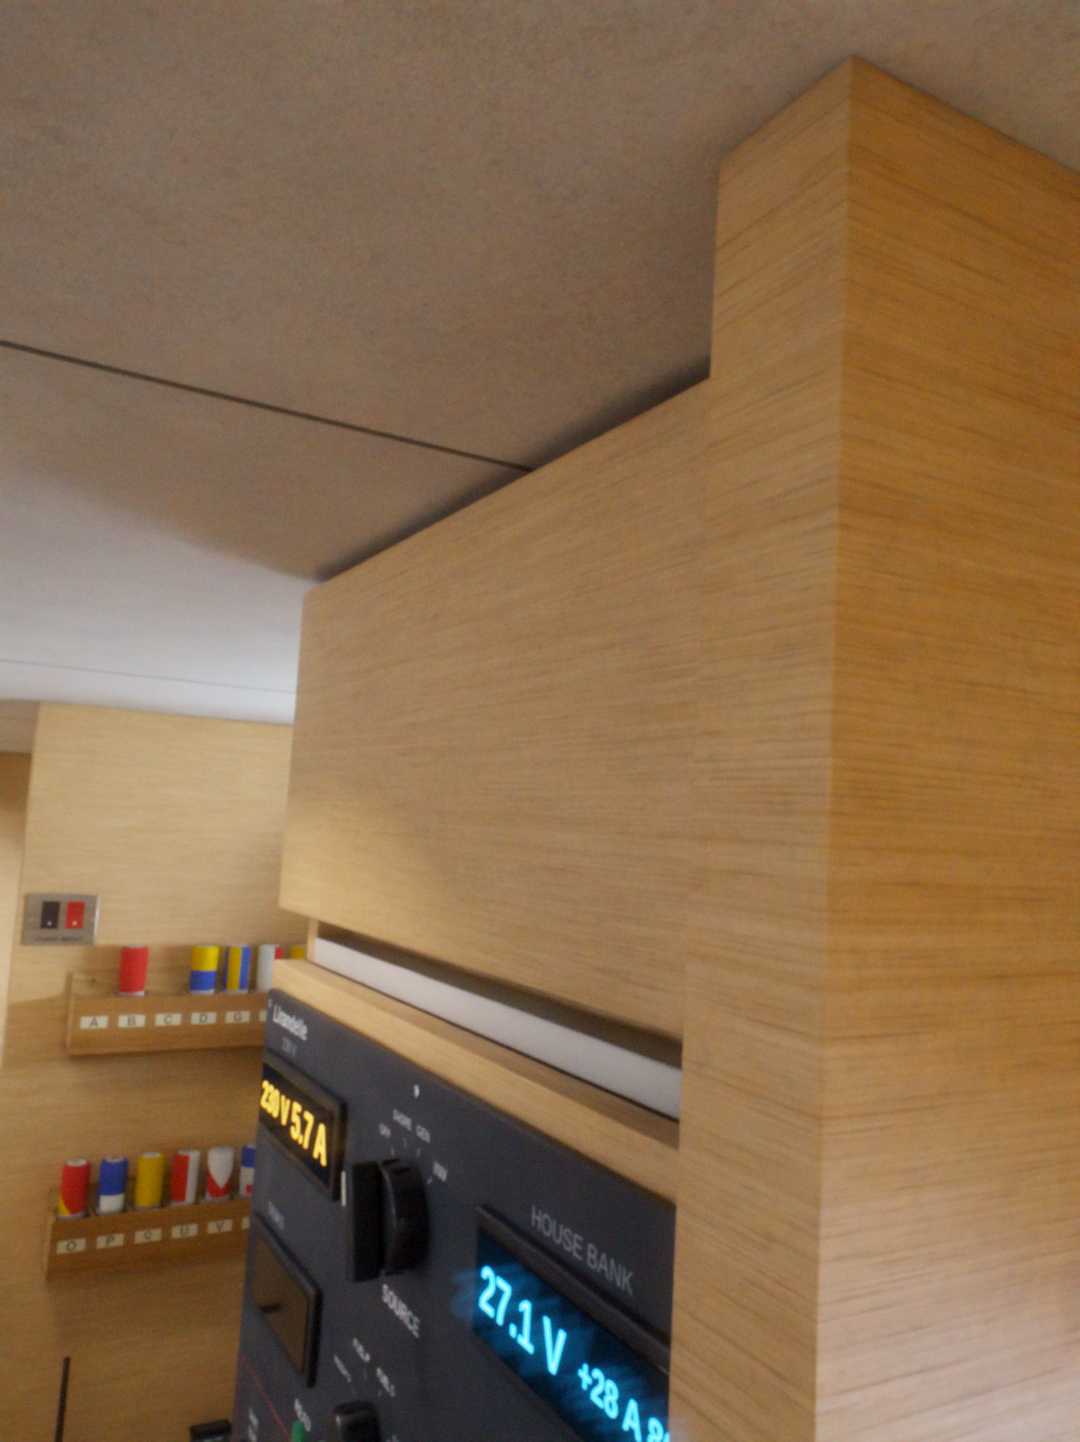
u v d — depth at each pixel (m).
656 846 0.340
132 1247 1.605
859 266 0.206
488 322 0.327
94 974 1.650
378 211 0.271
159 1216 1.625
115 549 0.644
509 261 0.292
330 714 0.632
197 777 1.748
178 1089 1.705
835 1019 0.192
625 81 0.220
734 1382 0.201
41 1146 1.607
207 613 0.836
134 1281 1.658
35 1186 1.601
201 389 0.392
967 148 0.224
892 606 0.205
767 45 0.208
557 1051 0.417
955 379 0.218
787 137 0.223
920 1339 0.197
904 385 0.210
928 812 0.206
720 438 0.233
